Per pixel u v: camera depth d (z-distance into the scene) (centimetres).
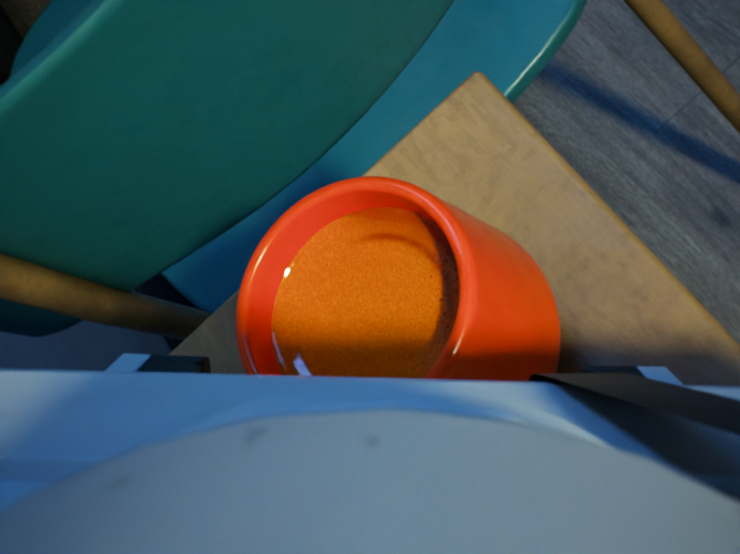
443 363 23.4
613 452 5.8
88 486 5.6
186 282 78.1
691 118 114.1
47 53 38.1
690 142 113.5
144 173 46.5
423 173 32.0
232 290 76.3
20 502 5.9
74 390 13.5
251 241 76.9
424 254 25.7
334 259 26.8
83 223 48.0
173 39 40.5
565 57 122.2
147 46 39.9
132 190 47.2
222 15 41.2
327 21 45.8
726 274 108.4
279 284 26.9
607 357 28.3
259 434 5.6
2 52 148.0
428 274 25.6
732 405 11.1
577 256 29.3
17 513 5.7
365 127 75.5
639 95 117.2
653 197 113.6
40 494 5.9
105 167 44.7
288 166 52.2
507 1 73.1
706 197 111.2
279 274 26.8
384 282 26.1
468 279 23.7
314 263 26.9
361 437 5.4
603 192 116.1
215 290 76.9
